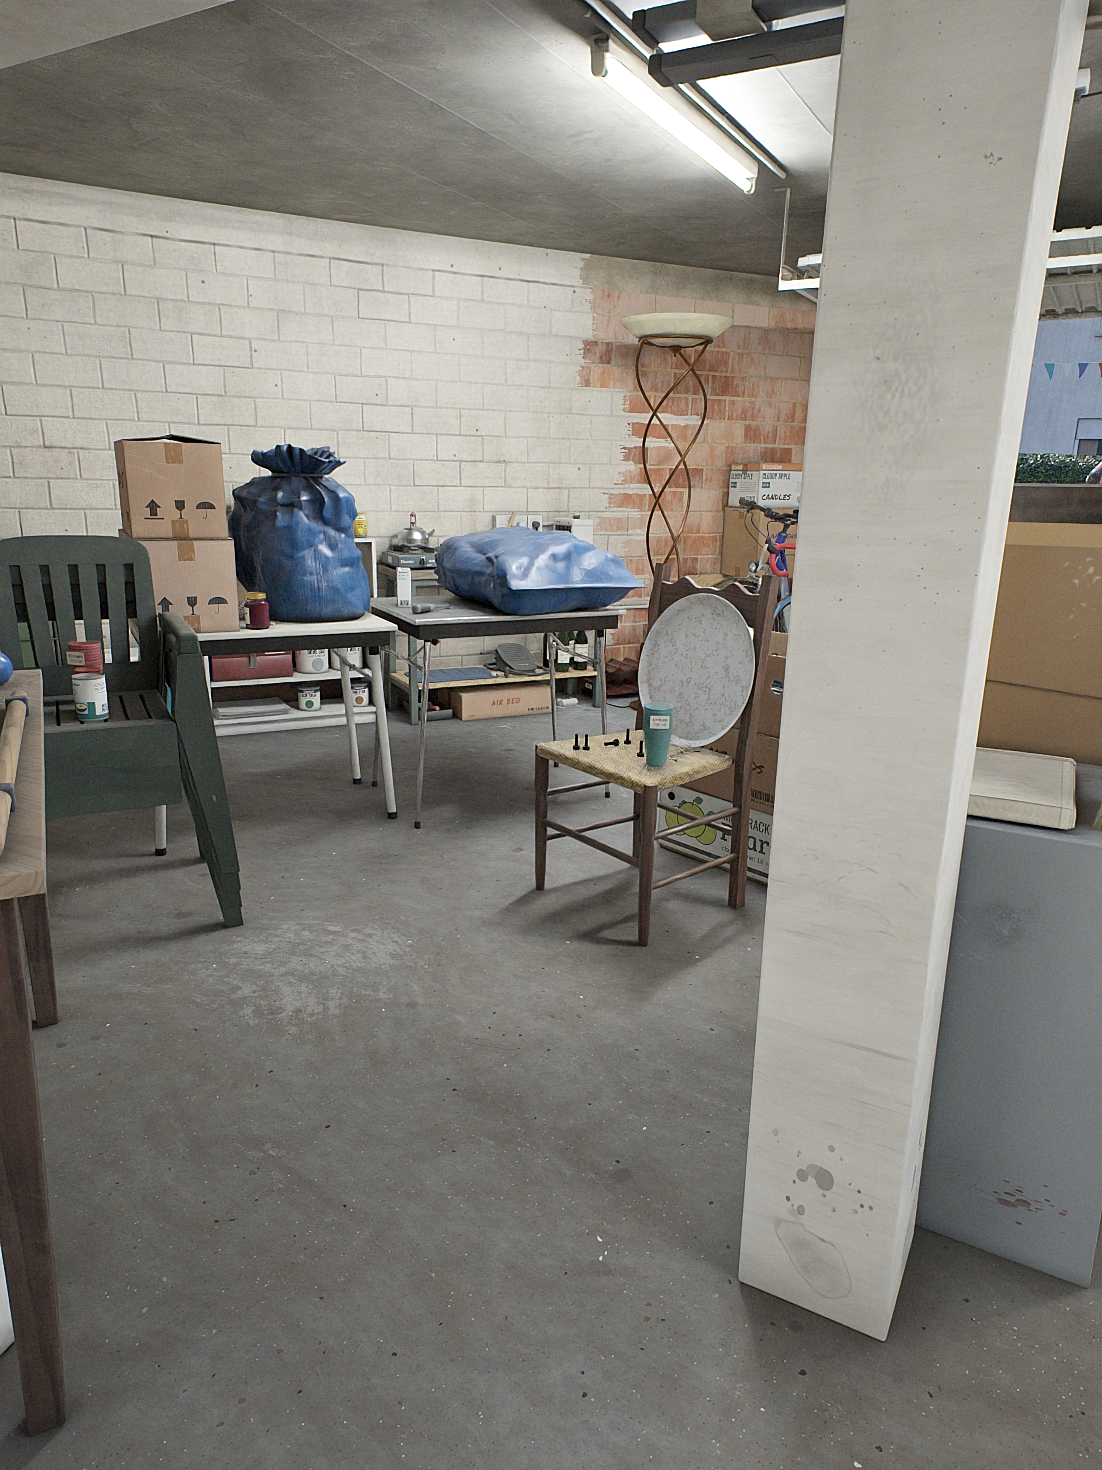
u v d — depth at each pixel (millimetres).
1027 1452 1311
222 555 3057
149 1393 1365
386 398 4837
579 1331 1465
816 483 1232
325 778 4015
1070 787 1602
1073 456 13388
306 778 4010
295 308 4563
